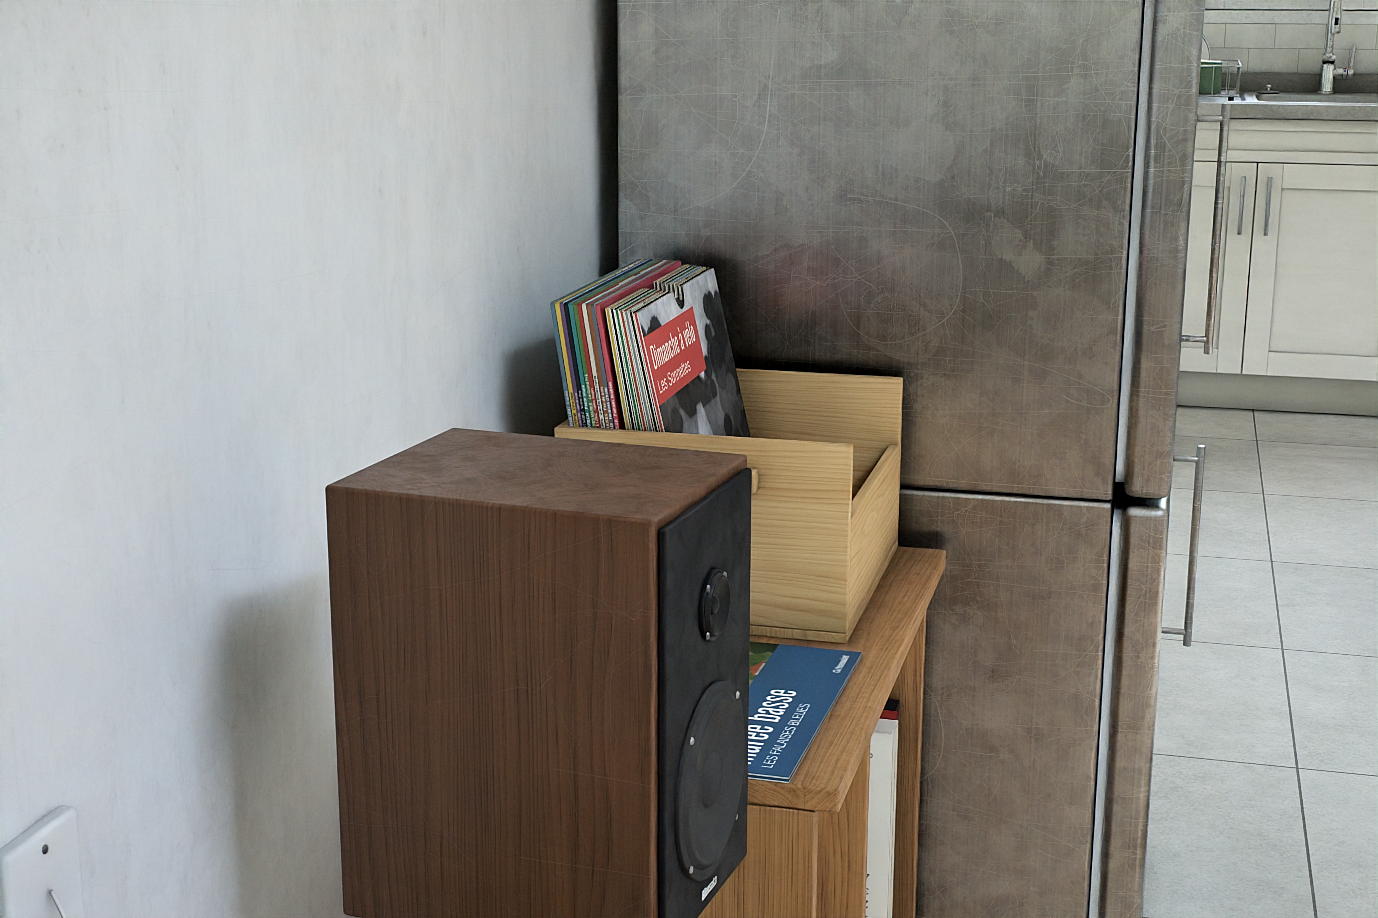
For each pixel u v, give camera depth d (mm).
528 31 2010
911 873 2299
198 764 1416
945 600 2267
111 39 1239
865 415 2181
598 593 1253
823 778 1578
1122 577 2210
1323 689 3523
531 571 1266
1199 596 4050
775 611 1908
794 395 2197
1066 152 2110
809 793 1564
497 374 1986
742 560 1389
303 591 1570
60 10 1182
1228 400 5819
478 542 1275
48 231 1184
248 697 1487
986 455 2213
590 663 1267
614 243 2365
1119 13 2062
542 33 2053
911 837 2288
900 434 2180
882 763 2159
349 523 1308
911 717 2252
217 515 1419
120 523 1288
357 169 1618
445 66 1793
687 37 2184
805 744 1636
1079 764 2274
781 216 2206
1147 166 2095
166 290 1326
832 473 1860
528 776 1304
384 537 1300
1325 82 5935
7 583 1167
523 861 1321
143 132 1284
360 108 1616
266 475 1492
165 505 1344
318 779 1623
